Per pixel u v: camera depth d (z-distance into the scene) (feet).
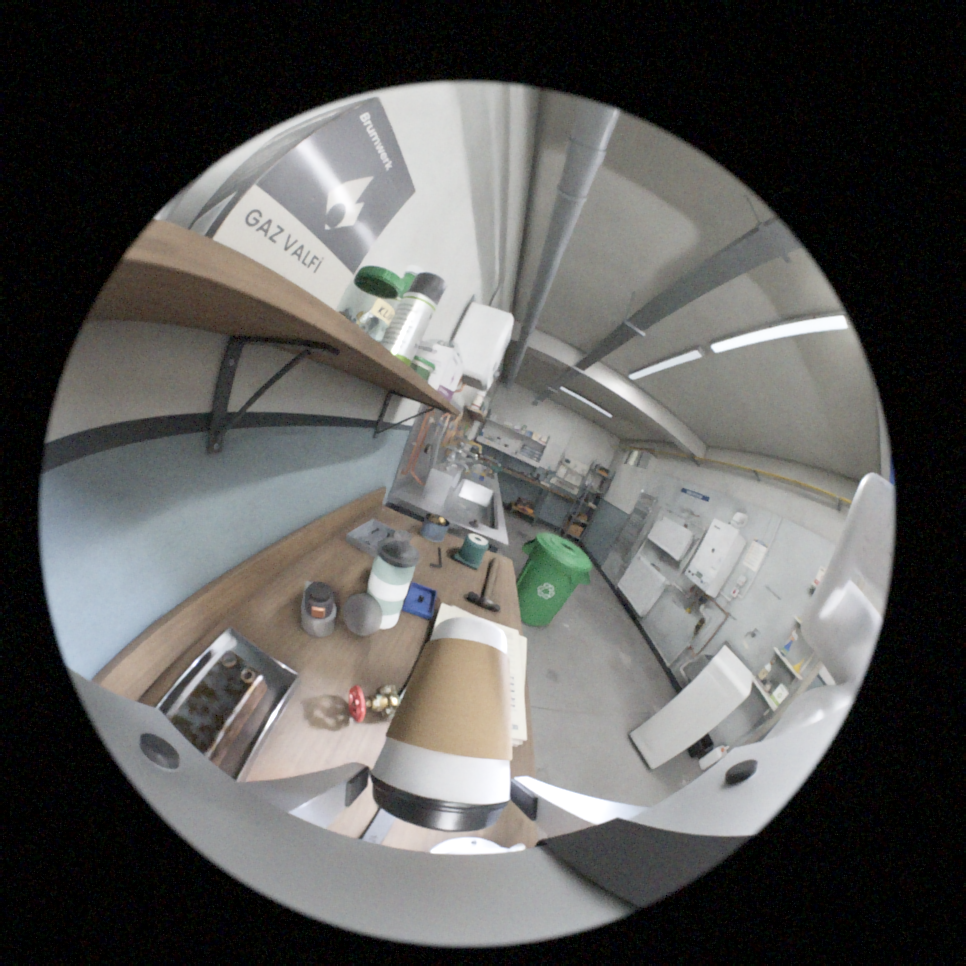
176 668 0.429
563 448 17.195
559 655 5.832
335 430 1.619
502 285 3.866
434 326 2.292
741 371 2.659
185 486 0.555
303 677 0.908
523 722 1.084
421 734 0.232
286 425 1.096
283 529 1.418
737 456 5.660
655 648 7.129
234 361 0.558
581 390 11.521
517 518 17.500
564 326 6.270
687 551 7.523
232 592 0.934
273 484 1.176
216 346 0.443
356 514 2.526
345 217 0.260
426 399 1.660
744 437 4.648
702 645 5.006
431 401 1.688
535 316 4.678
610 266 2.758
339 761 0.609
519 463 17.879
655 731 2.866
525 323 5.235
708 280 1.118
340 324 0.403
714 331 2.419
